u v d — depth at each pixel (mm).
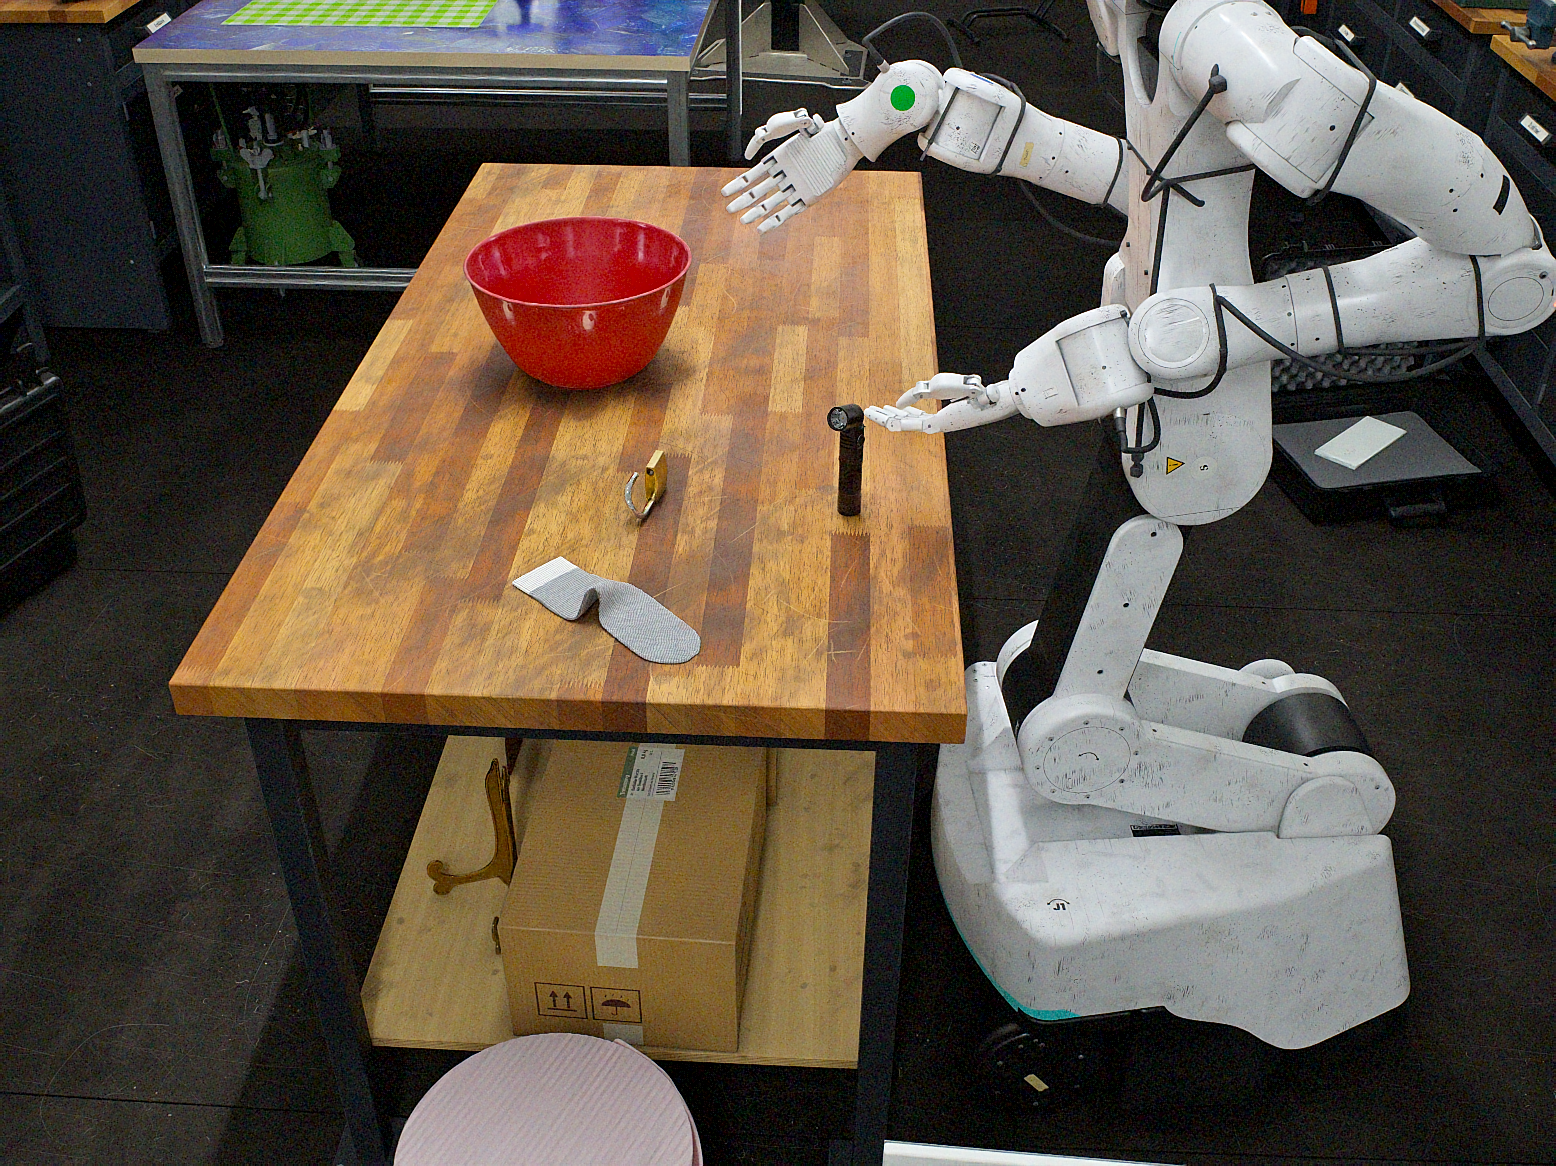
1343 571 3102
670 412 1889
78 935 2281
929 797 2327
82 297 3946
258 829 2472
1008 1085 1980
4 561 2835
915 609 1548
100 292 3935
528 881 1824
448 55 3449
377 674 1456
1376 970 1988
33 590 3023
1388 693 2775
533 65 3450
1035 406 1493
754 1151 1985
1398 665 2844
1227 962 1875
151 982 2208
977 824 2031
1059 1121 2024
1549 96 3095
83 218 3819
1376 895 1935
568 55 3433
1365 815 1917
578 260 2037
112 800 2526
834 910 2056
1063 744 1852
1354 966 1964
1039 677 1899
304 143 4102
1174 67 1374
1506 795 2550
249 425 3587
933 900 2353
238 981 2212
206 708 1458
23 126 3688
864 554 1630
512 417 1877
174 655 2853
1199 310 1410
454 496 1724
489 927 2028
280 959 2247
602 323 1818
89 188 3773
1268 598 3022
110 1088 2055
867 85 5752
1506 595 3034
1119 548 1733
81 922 2302
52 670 2813
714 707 1425
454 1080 1674
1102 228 4624
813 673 1461
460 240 2344
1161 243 1497
